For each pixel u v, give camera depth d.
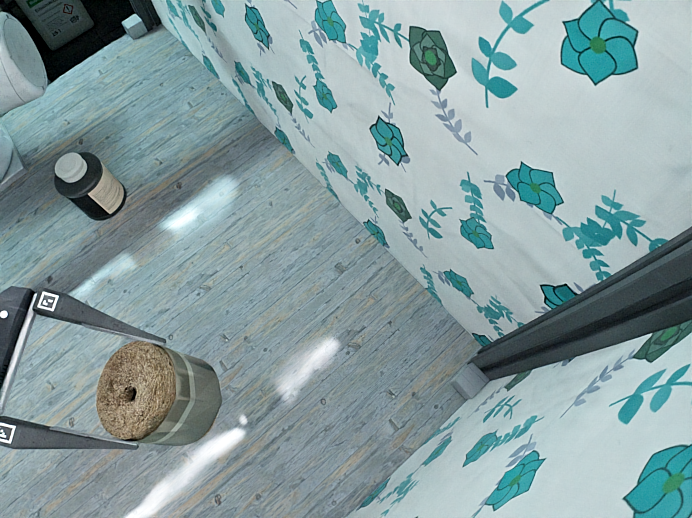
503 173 0.357
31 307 0.342
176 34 0.920
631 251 0.292
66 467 0.608
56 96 0.891
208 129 0.837
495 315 0.551
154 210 0.772
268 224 0.754
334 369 0.656
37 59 0.700
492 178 0.373
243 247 0.738
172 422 0.359
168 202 0.777
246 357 0.667
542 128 0.290
